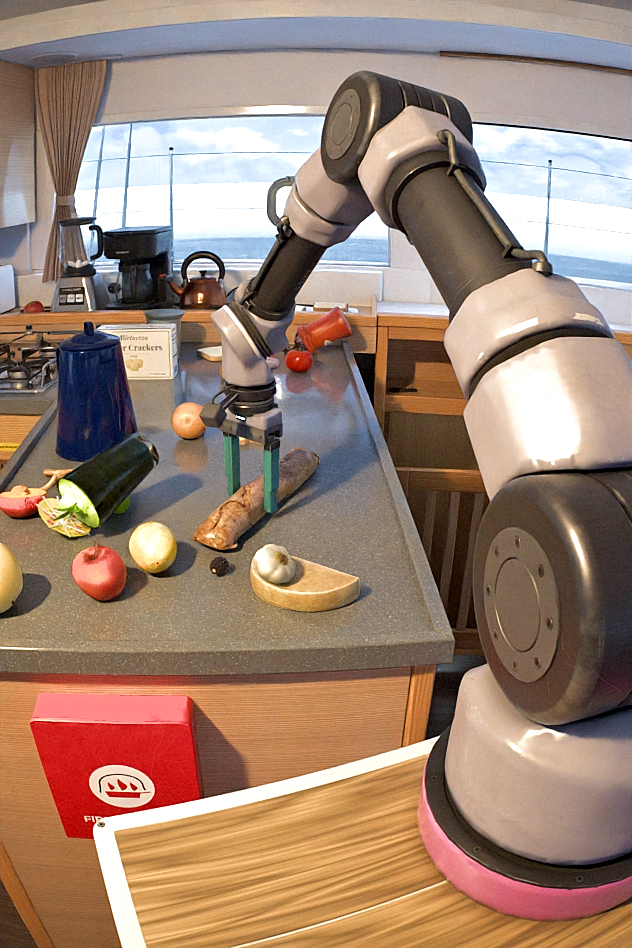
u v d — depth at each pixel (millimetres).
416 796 454
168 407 1492
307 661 734
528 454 352
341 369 1788
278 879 387
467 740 372
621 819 323
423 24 1653
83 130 2142
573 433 340
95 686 742
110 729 709
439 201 476
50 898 907
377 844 414
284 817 436
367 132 528
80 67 2051
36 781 797
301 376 1722
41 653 704
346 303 2206
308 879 388
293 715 779
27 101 2095
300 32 1825
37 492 1021
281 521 1021
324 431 1367
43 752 717
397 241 2312
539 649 318
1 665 706
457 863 370
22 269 2412
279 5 1601
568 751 325
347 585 815
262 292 823
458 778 383
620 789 313
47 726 702
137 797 754
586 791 316
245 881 385
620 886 335
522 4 1563
